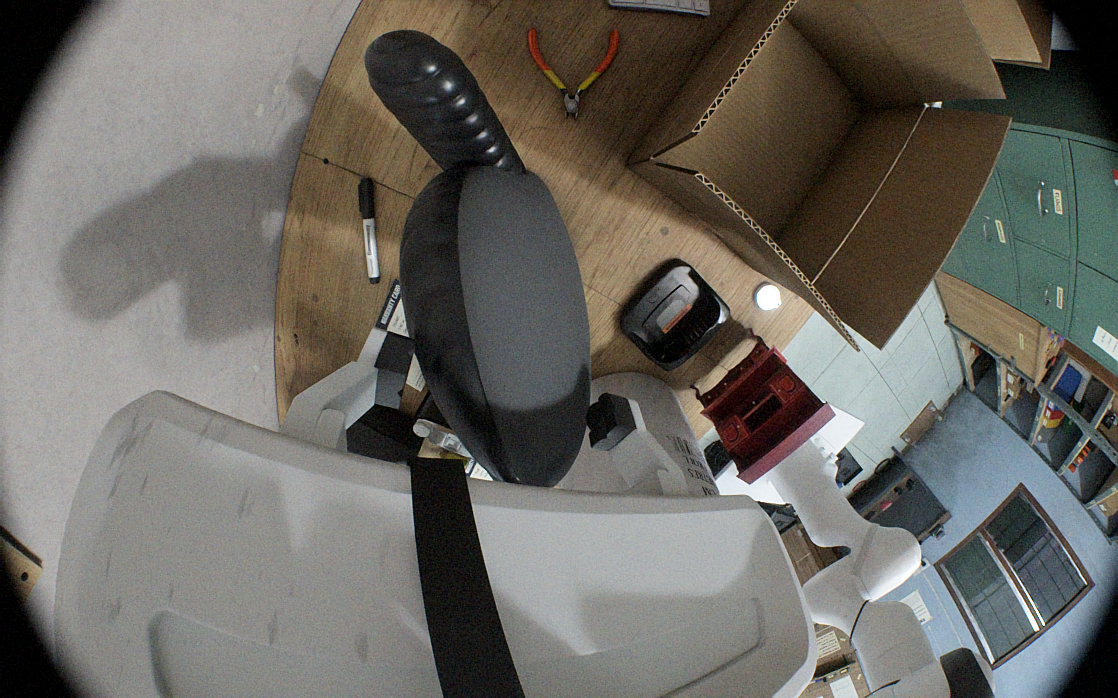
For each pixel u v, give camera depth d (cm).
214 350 29.8
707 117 12.8
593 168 33.2
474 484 6.3
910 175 18.5
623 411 11.9
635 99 28.8
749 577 7.8
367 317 42.4
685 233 36.9
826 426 60.6
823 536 45.7
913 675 12.1
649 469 11.2
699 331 38.8
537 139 31.4
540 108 29.5
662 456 11.1
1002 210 39.1
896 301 19.1
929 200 16.6
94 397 10.5
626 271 39.6
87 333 9.0
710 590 6.9
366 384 7.7
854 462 124.0
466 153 12.2
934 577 123.4
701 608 6.4
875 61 16.7
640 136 31.1
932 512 153.5
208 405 30.9
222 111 15.2
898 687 12.3
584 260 38.9
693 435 39.8
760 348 39.8
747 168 31.8
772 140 29.7
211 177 18.6
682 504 8.8
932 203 16.3
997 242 49.6
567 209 35.7
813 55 22.7
